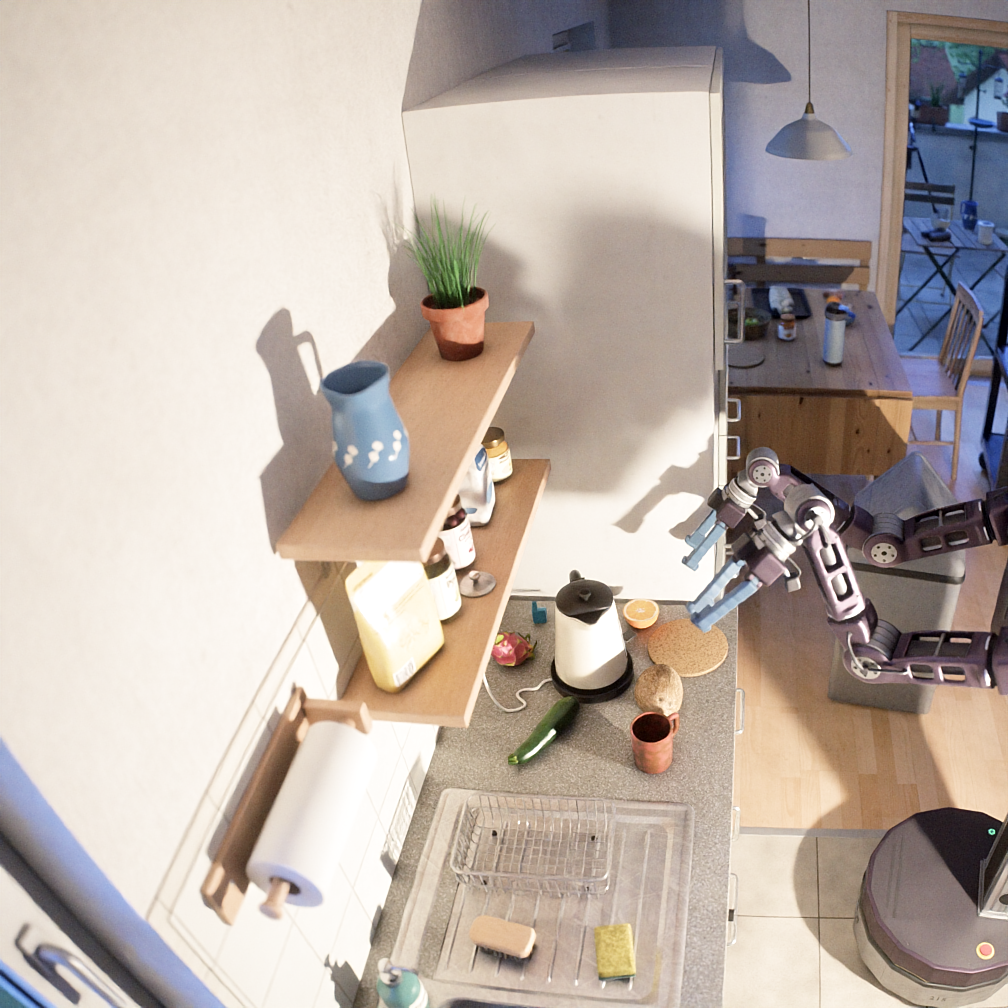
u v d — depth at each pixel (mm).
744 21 3711
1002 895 1943
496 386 1403
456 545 1482
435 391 1407
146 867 812
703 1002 1288
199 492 926
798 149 3013
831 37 3700
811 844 2534
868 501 2690
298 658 1163
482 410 1340
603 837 1562
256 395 1041
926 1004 2040
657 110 1377
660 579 2037
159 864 836
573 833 1570
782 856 2510
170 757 871
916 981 1988
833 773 2739
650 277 1580
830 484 4042
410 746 1608
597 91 1405
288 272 1093
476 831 1586
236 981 957
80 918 845
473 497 1585
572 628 1730
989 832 2205
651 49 2127
